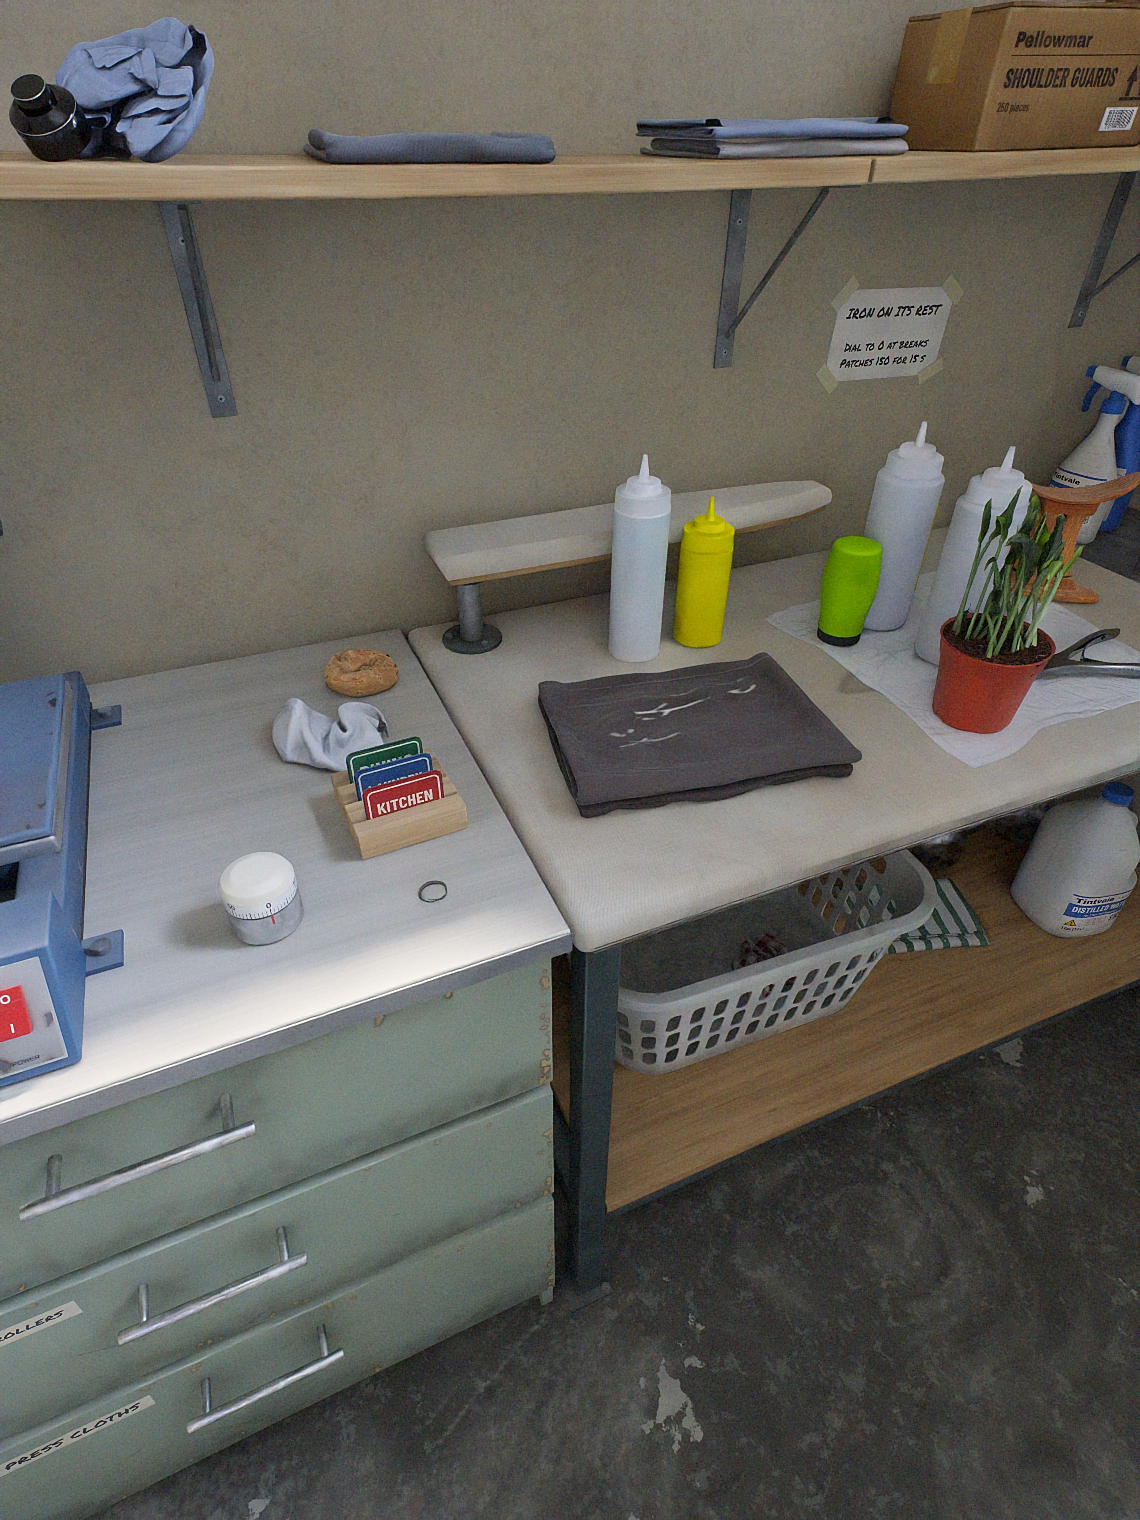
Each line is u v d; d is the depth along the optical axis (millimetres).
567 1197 1216
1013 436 1481
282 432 1010
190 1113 716
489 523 1128
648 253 1063
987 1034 1395
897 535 1102
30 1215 644
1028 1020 1418
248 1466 1152
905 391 1337
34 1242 728
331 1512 1115
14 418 902
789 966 1171
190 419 965
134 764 940
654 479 1012
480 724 1006
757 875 812
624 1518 1110
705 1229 1389
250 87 831
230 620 1111
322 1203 871
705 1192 1436
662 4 927
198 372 943
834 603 1119
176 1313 803
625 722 948
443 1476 1142
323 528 1092
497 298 1022
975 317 1312
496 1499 1124
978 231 1232
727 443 1260
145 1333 794
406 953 726
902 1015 1423
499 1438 1174
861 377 1288
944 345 1318
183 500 1009
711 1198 1428
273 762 944
